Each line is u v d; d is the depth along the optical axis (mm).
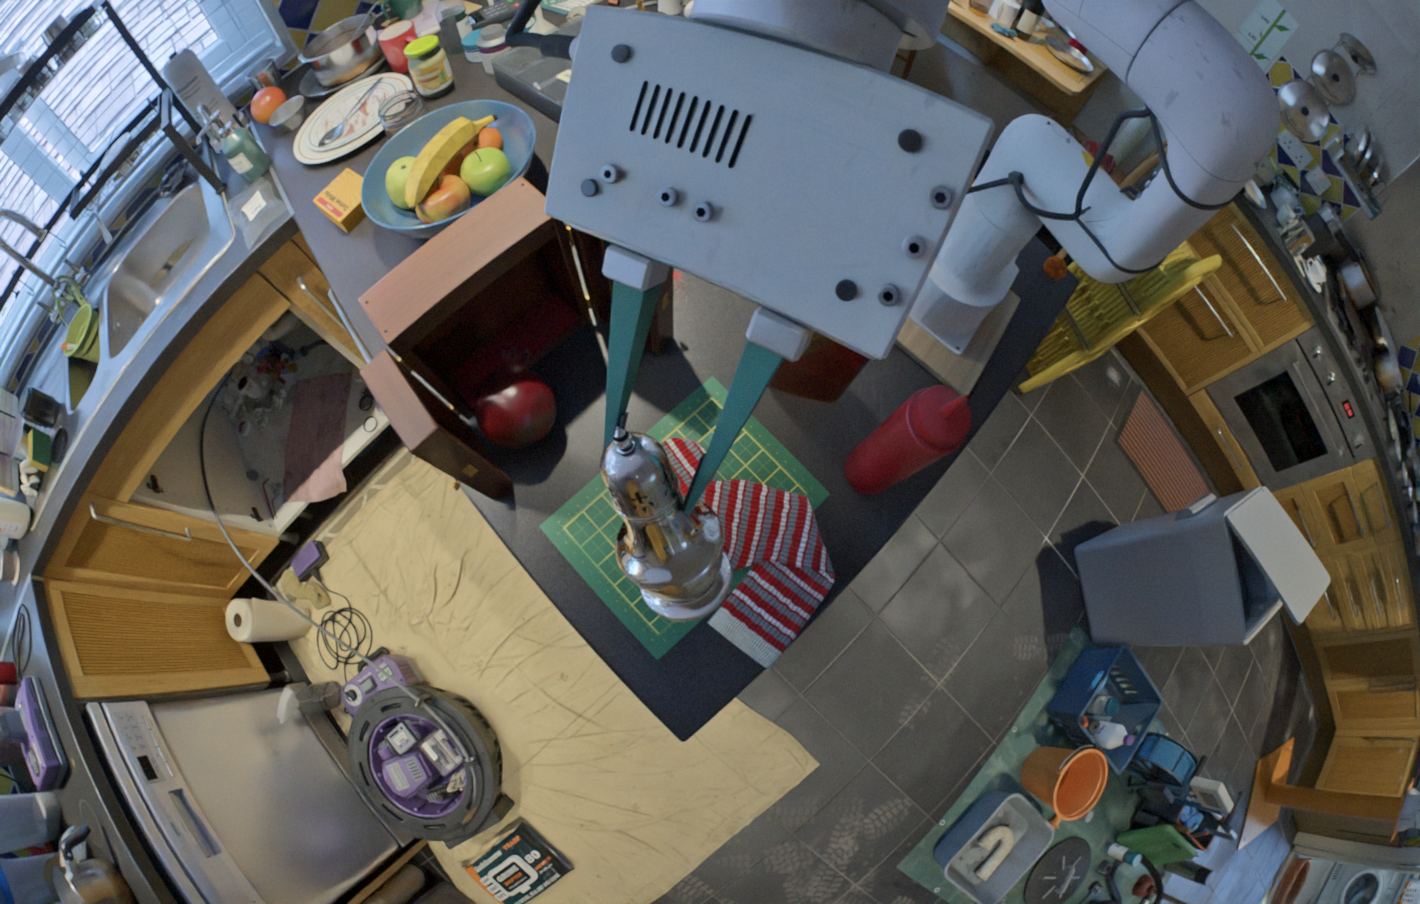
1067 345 1362
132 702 553
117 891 241
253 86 710
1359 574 784
